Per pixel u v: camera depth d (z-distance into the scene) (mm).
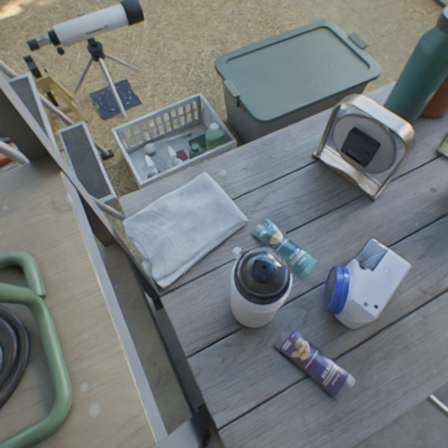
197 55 1712
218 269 570
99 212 569
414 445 946
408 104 622
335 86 1181
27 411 303
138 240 590
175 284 559
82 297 350
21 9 1943
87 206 564
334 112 572
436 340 511
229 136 1260
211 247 578
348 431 460
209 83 1628
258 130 1210
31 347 328
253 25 1831
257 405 479
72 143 1159
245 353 509
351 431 460
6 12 1933
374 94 749
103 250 697
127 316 635
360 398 478
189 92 1600
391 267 484
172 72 1664
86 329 335
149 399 328
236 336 520
